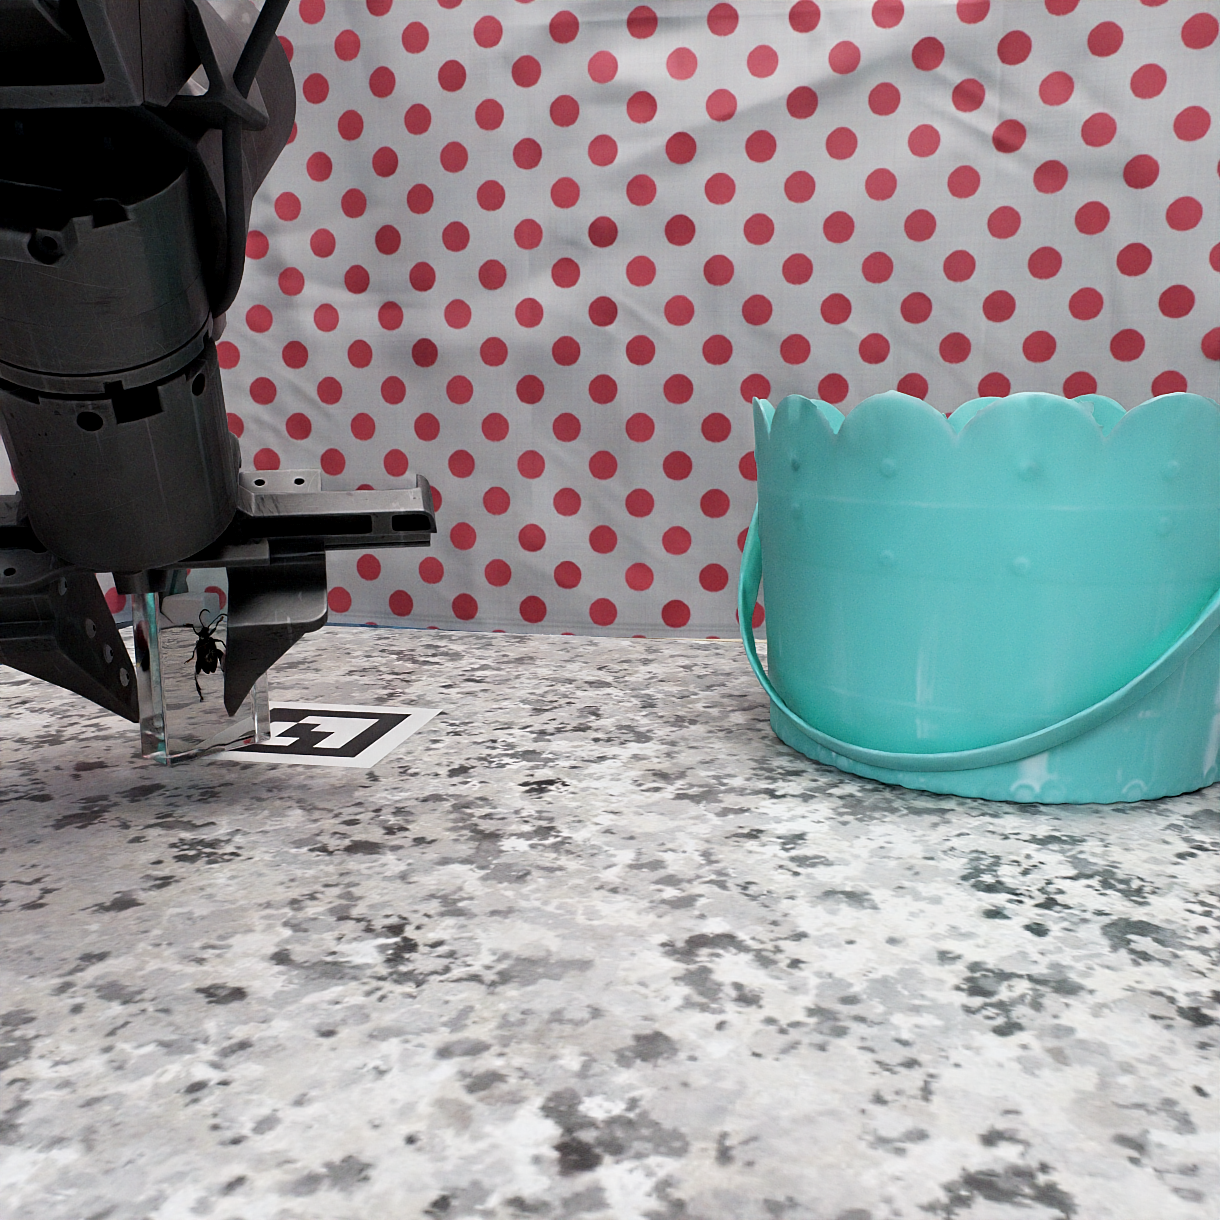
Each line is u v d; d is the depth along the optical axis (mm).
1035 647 344
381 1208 176
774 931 270
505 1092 206
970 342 571
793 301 581
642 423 599
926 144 559
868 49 555
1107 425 477
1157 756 356
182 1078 211
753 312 585
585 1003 237
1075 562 335
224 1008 236
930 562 349
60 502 297
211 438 306
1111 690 346
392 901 287
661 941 265
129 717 392
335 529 353
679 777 384
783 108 566
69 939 266
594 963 255
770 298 582
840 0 553
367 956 258
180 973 250
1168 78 525
